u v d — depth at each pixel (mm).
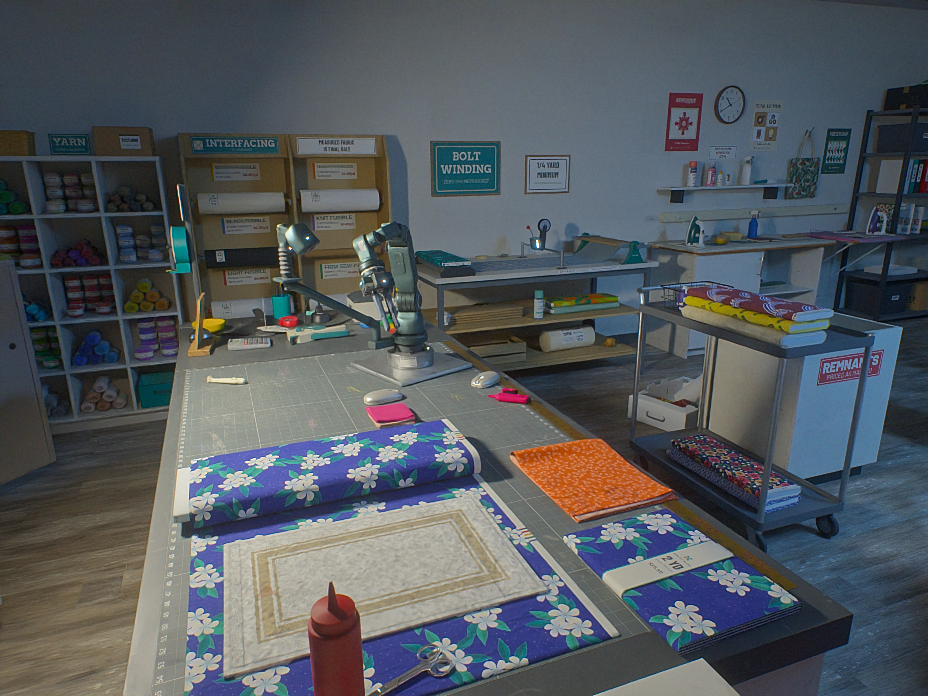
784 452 2965
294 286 1683
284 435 1516
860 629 2167
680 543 1040
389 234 1655
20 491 3150
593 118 4891
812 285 5507
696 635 839
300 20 3984
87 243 3711
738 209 5587
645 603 899
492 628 877
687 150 5278
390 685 776
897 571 2470
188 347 2270
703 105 5219
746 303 2501
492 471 1326
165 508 1199
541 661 820
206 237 4101
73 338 3932
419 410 1662
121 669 2027
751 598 909
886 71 5828
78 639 2158
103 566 2548
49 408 3772
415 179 4512
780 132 5578
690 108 5181
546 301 4589
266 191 4159
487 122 4594
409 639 858
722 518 2838
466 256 4810
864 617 2224
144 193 3899
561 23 4600
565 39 4643
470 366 2006
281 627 878
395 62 4255
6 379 2981
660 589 929
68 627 2215
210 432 1539
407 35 4238
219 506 1123
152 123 3842
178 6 3737
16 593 2397
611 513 1158
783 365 2300
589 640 854
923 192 5836
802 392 2858
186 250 2429
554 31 4597
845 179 6000
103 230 3594
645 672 802
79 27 3596
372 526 1119
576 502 1191
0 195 3414
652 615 876
